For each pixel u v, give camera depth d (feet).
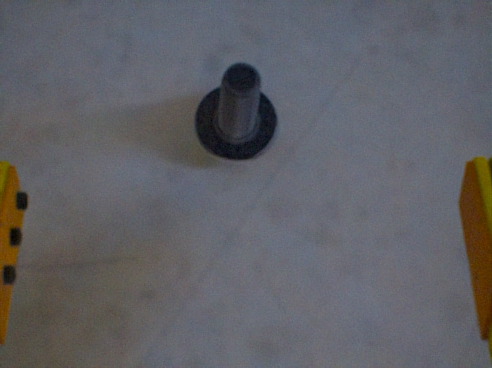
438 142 0.634
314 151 0.629
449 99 0.642
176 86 0.637
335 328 0.601
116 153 0.624
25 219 0.610
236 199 0.619
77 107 0.630
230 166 0.624
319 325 0.601
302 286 0.607
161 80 0.637
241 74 0.562
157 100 0.634
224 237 0.613
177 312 0.600
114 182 0.619
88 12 0.647
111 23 0.646
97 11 0.648
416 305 0.607
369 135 0.634
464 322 0.605
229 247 0.611
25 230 0.609
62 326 0.595
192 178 0.621
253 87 0.560
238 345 0.596
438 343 0.601
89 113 0.630
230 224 0.615
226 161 0.615
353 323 0.602
